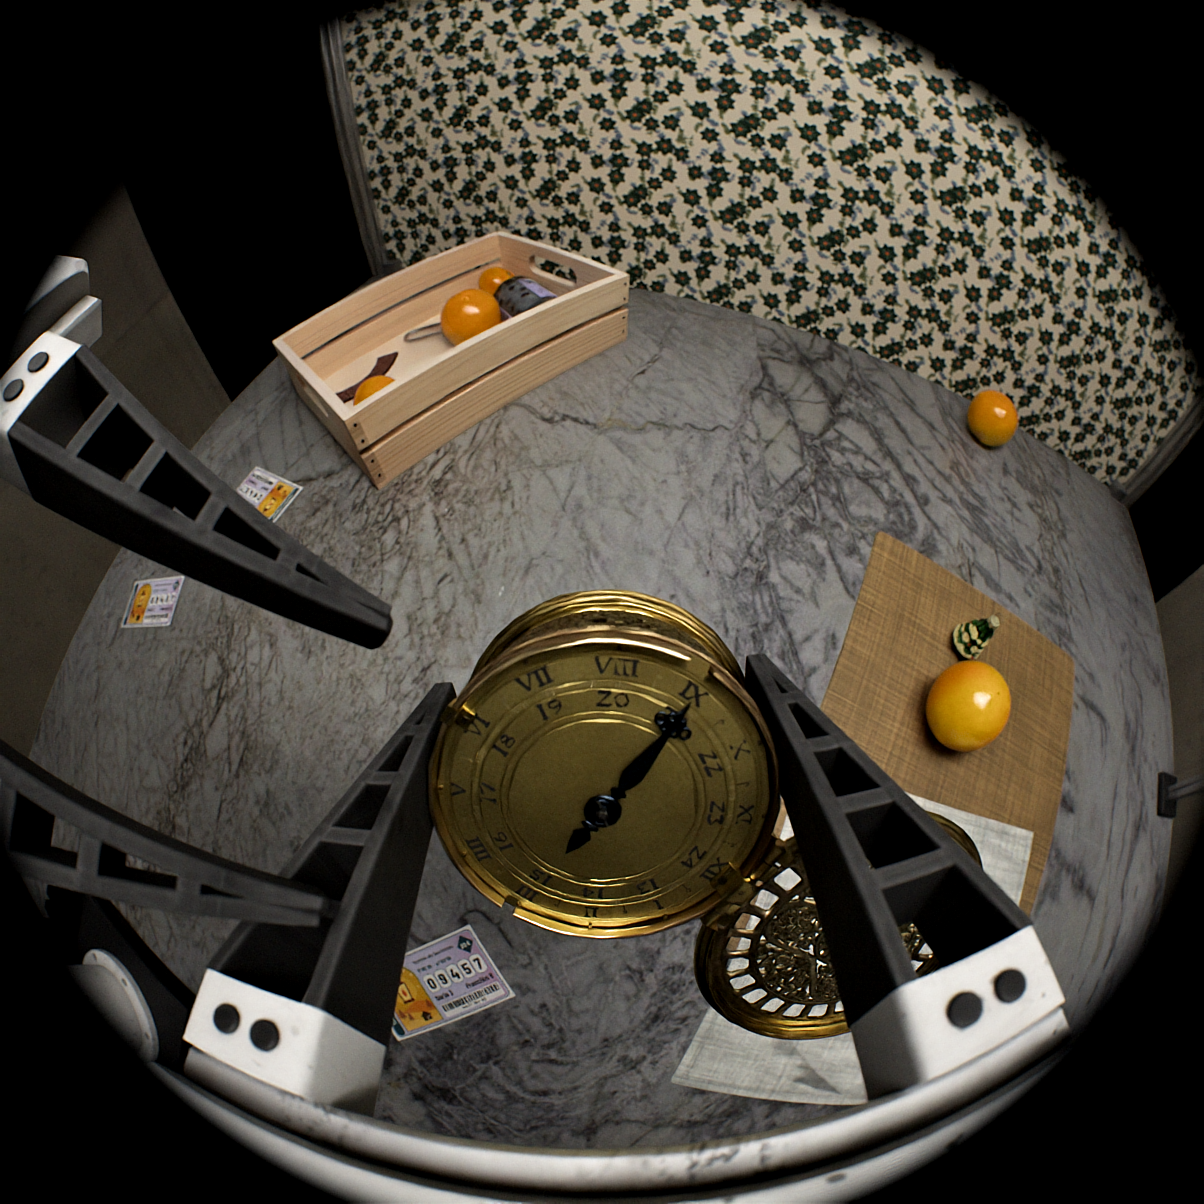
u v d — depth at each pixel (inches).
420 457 19.39
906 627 16.05
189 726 13.99
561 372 22.06
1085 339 15.01
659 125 16.61
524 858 3.14
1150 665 14.90
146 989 7.52
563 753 3.02
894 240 17.56
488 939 11.60
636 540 17.66
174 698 14.45
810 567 17.23
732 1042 9.96
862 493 19.01
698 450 19.81
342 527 18.02
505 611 16.34
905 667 15.33
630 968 11.27
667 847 3.09
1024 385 20.14
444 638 15.87
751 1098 8.91
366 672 15.27
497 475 19.10
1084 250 10.92
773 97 13.21
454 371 17.49
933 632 15.95
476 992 10.78
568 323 19.93
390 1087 8.84
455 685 15.14
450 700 3.84
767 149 16.06
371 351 23.38
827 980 3.07
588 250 25.17
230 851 12.08
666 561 17.27
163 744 13.55
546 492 18.68
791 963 3.12
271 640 15.72
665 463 19.42
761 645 15.82
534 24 11.65
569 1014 10.57
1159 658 15.05
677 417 20.75
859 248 18.98
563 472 19.15
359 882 2.09
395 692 14.98
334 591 2.36
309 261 32.52
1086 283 12.36
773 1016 3.15
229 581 2.19
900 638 15.84
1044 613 16.40
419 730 3.34
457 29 11.88
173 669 15.00
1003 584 17.06
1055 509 19.47
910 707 14.65
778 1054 9.61
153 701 14.31
